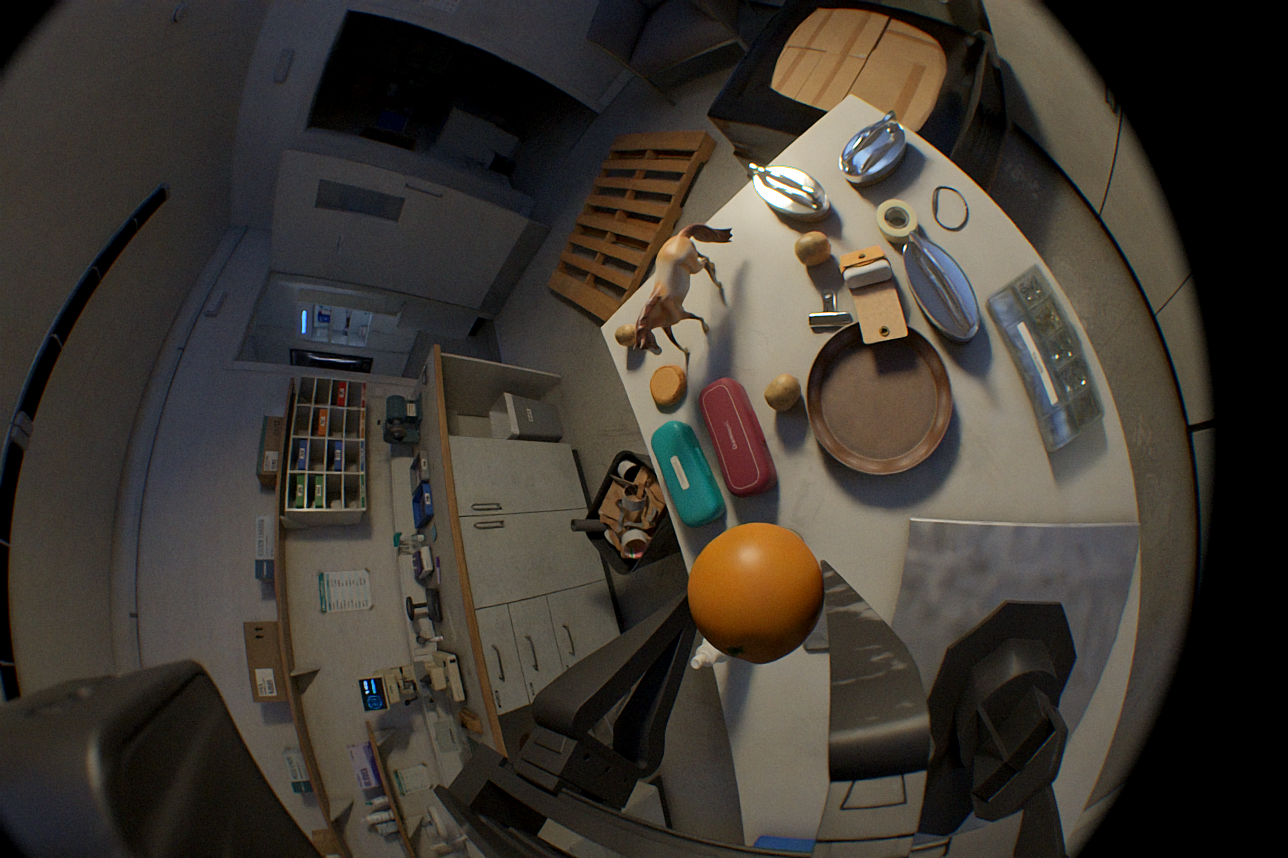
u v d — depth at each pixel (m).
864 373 0.294
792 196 0.323
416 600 1.616
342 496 1.486
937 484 0.224
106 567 0.736
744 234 0.416
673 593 1.481
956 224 0.163
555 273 2.205
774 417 0.396
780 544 0.094
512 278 2.839
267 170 1.622
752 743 0.349
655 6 0.874
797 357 0.368
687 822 1.124
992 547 0.152
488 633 1.258
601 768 0.077
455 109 2.494
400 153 1.959
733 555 0.099
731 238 0.435
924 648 0.195
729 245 0.439
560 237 2.365
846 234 0.292
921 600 0.213
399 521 1.759
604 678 0.090
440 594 1.488
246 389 1.603
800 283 0.356
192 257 1.415
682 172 1.328
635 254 1.608
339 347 5.817
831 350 0.320
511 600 1.379
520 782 0.073
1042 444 0.110
